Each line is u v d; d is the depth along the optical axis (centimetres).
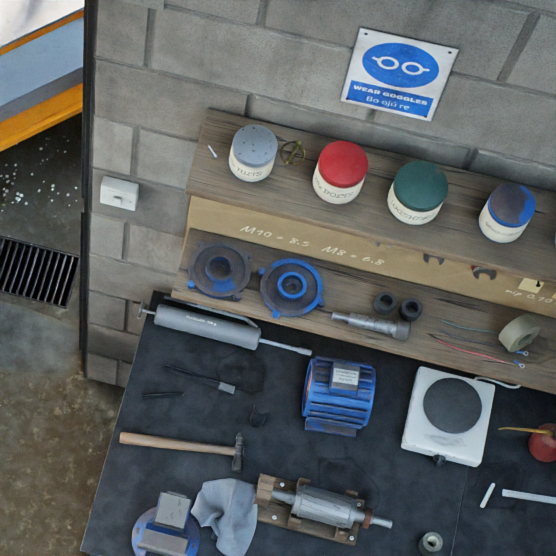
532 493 381.6
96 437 476.4
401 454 385.0
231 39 289.8
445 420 380.9
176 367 393.2
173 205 358.8
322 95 298.9
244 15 281.4
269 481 371.6
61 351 486.9
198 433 386.6
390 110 296.5
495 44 269.1
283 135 311.5
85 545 375.5
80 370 484.7
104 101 323.5
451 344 352.1
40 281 508.1
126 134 333.9
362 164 298.8
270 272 357.4
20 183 509.3
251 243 361.2
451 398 383.1
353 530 375.9
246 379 392.1
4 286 496.1
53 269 497.7
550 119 285.7
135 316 426.3
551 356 351.2
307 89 298.4
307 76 294.3
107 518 378.1
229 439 386.1
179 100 315.0
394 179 308.0
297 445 385.7
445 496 381.1
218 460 384.0
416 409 383.2
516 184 297.5
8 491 469.7
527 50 268.4
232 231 359.1
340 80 292.5
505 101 284.3
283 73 295.6
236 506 378.5
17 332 489.2
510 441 386.6
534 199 296.4
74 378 483.7
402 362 394.3
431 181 298.9
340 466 383.7
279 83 299.2
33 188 508.7
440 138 302.6
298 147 310.2
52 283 507.9
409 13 267.7
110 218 374.5
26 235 502.2
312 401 376.0
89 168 353.8
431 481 382.5
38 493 469.5
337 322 353.8
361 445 385.8
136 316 426.1
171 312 392.7
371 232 303.5
